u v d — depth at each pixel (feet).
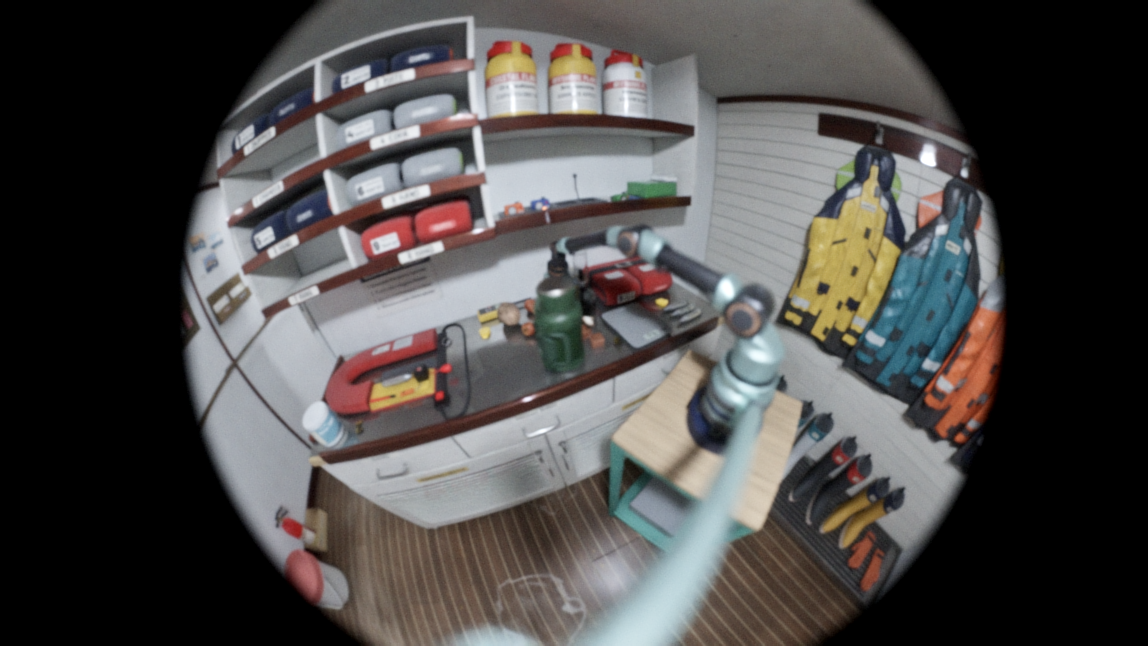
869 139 1.461
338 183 1.300
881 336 1.801
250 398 1.742
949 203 0.727
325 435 1.345
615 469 1.926
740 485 0.438
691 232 4.413
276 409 2.407
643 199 2.684
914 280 1.317
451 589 1.915
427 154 1.582
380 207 1.487
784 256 3.303
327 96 0.871
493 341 2.802
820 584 1.302
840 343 2.553
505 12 1.360
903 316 1.547
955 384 0.785
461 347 2.717
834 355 2.743
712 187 4.130
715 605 1.695
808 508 2.472
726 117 3.269
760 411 0.872
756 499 1.109
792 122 2.345
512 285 3.353
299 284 1.623
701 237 4.600
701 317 3.015
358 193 1.378
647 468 1.510
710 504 0.373
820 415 2.896
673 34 1.702
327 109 0.868
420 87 1.325
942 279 1.027
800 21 0.772
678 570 0.226
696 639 1.268
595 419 2.746
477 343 2.776
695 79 2.145
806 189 2.608
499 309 2.926
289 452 2.299
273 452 1.845
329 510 2.297
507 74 1.599
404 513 2.157
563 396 2.215
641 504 2.764
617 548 2.750
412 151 1.967
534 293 3.569
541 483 3.069
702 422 1.531
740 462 0.513
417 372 2.109
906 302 1.460
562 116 1.883
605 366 2.329
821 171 2.294
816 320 2.816
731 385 1.266
